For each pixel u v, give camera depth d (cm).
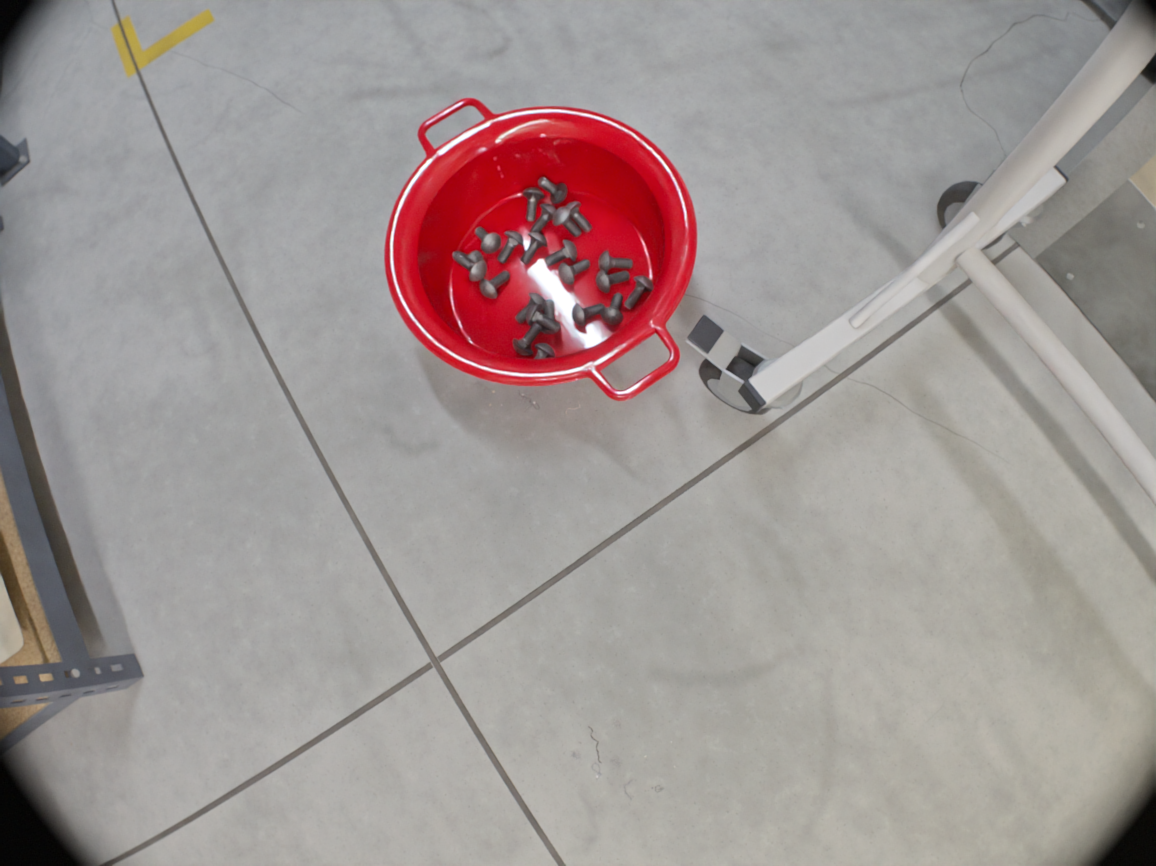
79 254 89.6
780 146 85.7
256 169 90.9
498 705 68.3
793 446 74.1
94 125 97.3
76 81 101.4
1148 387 71.9
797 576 70.0
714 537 71.8
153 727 69.4
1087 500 69.7
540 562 72.3
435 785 66.2
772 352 77.5
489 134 75.2
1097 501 69.5
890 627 67.7
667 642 69.0
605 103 89.6
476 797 65.6
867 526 70.9
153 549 75.7
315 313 83.3
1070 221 69.6
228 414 80.1
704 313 79.5
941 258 57.2
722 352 65.3
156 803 66.8
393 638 71.0
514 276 82.3
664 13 94.0
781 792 63.8
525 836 64.2
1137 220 61.2
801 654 67.6
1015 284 77.9
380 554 73.8
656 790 64.7
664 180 71.5
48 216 92.5
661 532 72.4
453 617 71.2
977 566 68.7
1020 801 61.1
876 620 68.0
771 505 72.4
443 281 81.7
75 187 93.6
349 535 74.6
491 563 72.7
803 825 62.6
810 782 63.8
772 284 80.0
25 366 84.8
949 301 77.8
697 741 65.9
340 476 76.8
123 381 82.7
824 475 72.9
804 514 71.8
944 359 75.8
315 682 70.1
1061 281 76.4
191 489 77.6
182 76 98.3
